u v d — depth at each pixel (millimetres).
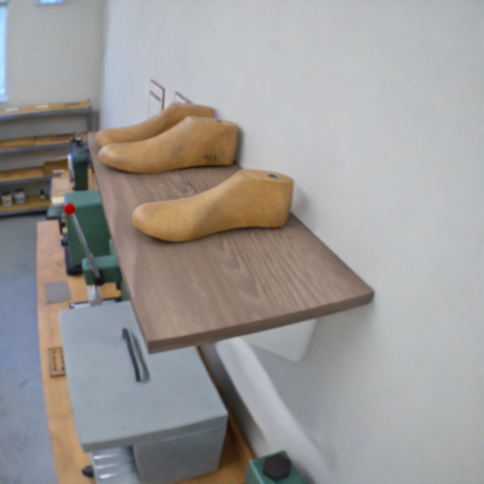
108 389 795
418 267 438
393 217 470
